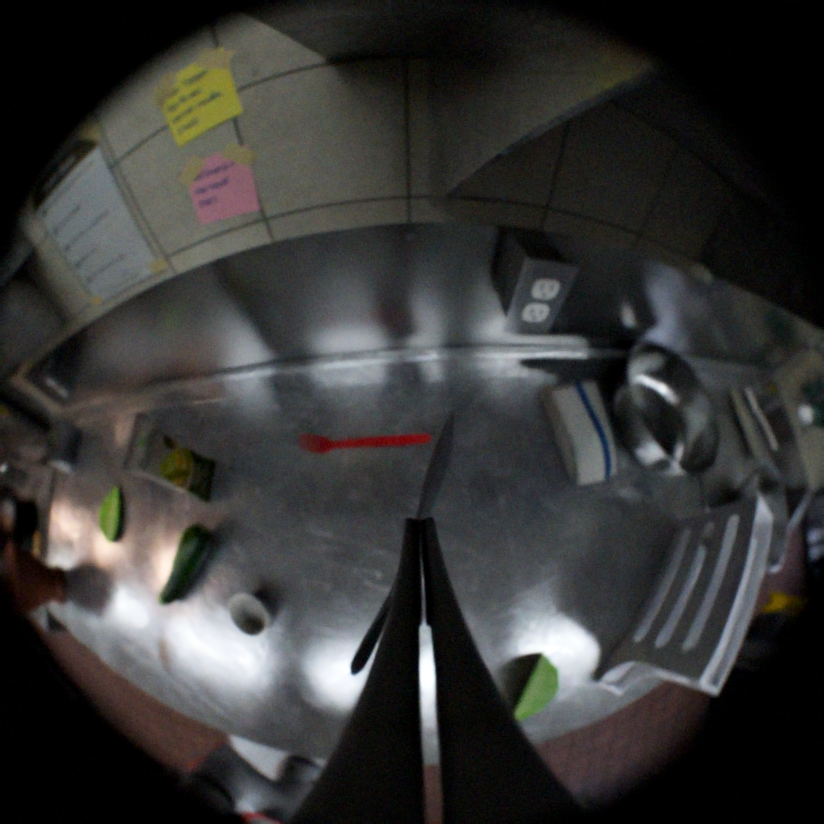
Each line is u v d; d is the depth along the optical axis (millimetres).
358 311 357
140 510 364
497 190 210
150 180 123
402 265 296
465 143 85
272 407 460
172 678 214
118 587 280
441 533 366
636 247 242
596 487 383
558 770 448
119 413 466
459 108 76
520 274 259
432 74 94
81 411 424
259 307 325
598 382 473
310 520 375
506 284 320
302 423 445
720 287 250
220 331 349
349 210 227
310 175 185
